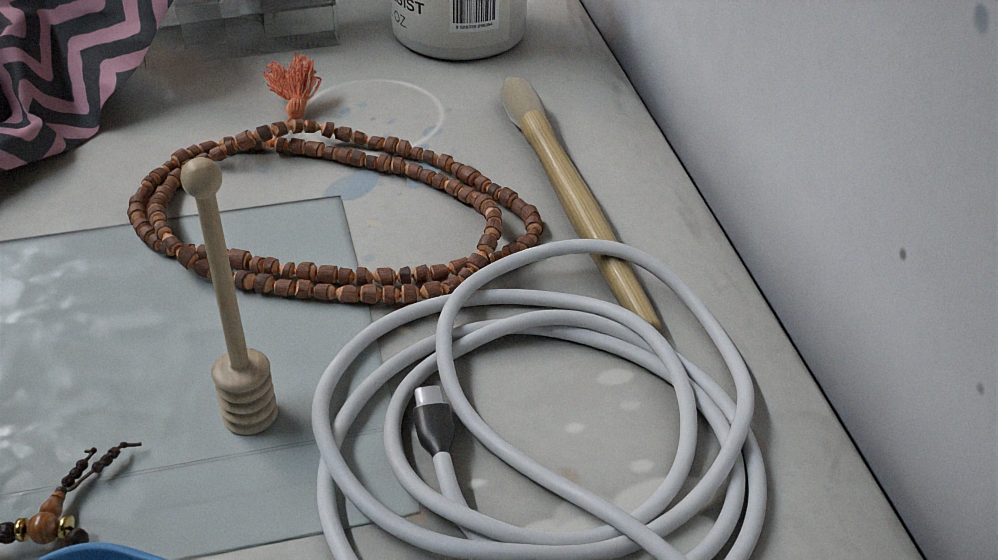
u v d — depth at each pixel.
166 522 0.332
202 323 0.406
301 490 0.343
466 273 0.419
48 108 0.503
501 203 0.467
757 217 0.446
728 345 0.393
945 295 0.317
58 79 0.519
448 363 0.377
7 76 0.496
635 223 0.464
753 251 0.455
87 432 0.361
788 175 0.413
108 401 0.372
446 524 0.335
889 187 0.341
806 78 0.388
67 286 0.421
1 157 0.466
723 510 0.334
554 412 0.374
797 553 0.328
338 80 0.559
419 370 0.380
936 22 0.304
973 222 0.299
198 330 0.403
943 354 0.321
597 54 0.588
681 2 0.503
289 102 0.520
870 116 0.347
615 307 0.401
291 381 0.382
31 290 0.419
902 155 0.331
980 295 0.299
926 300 0.327
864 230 0.360
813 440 0.366
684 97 0.514
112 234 0.449
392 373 0.381
